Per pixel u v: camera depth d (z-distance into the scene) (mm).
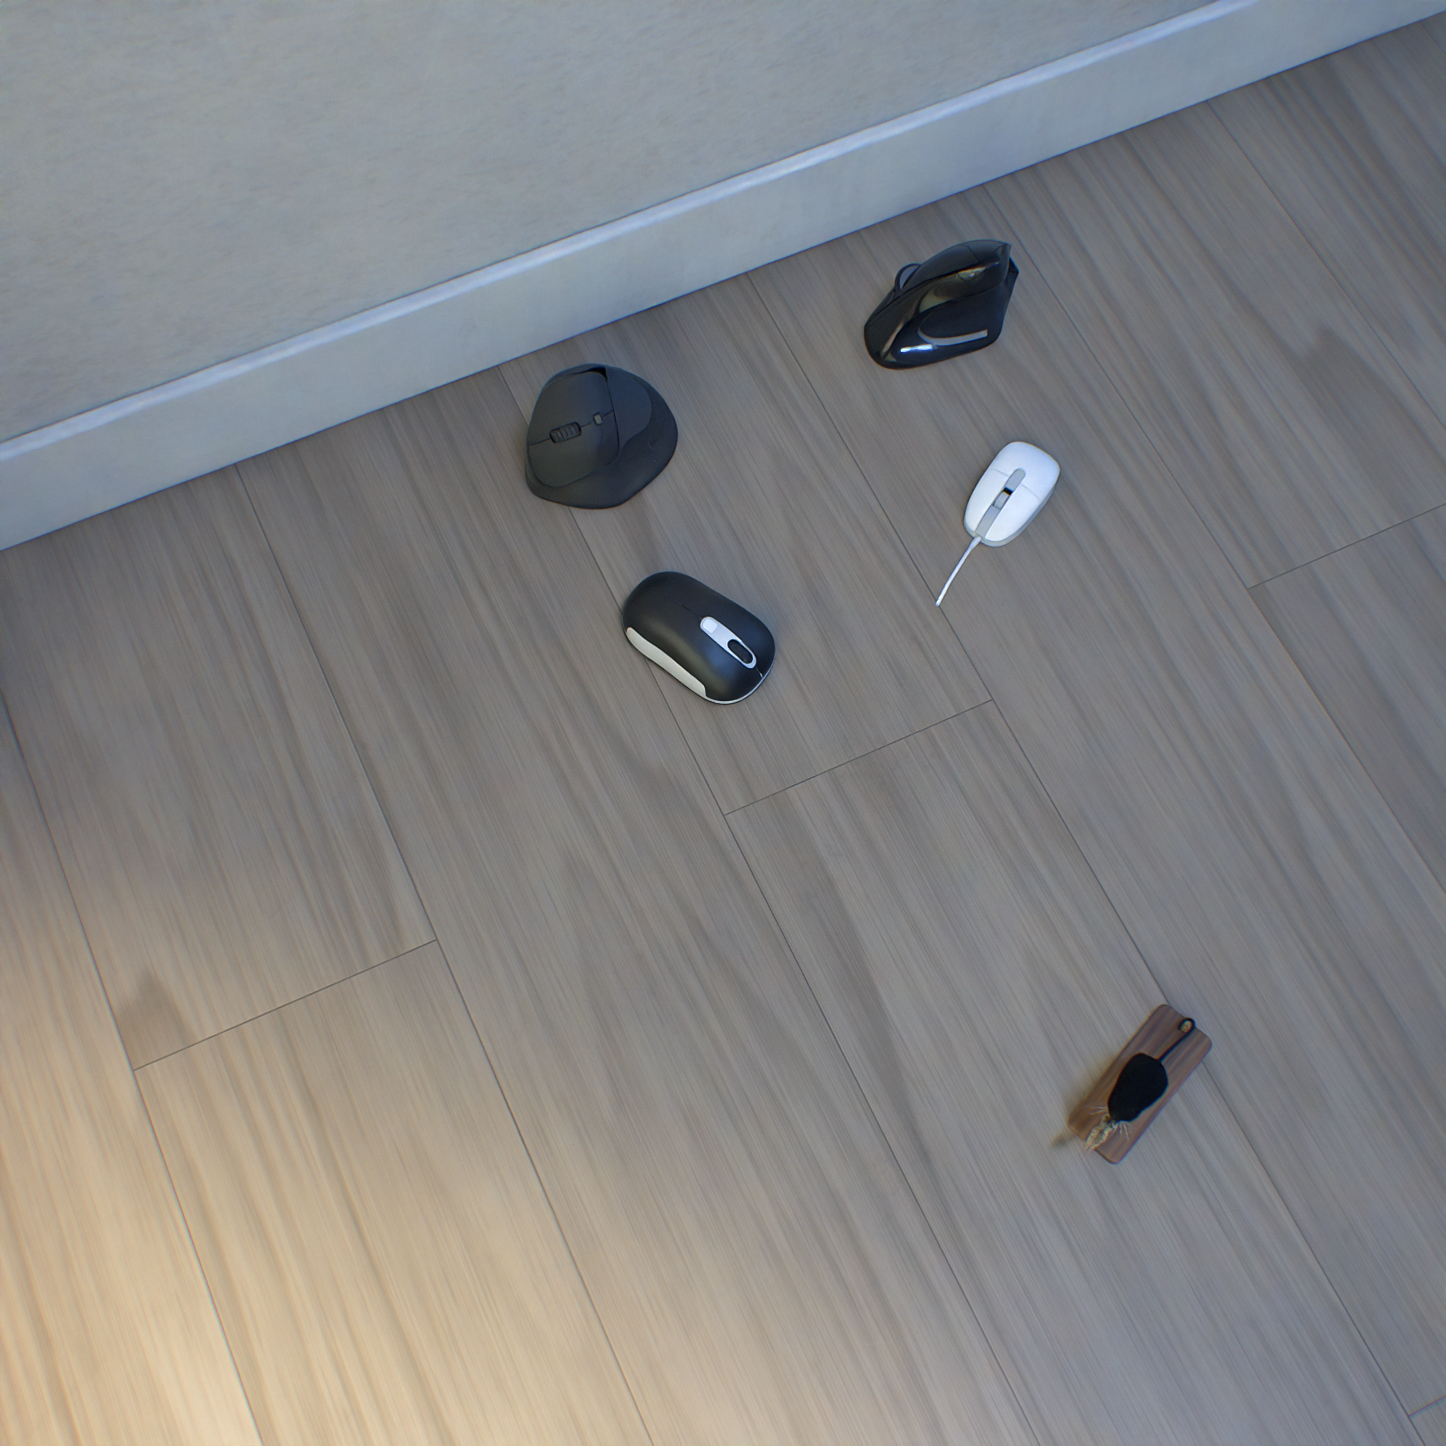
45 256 1024
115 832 1127
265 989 1089
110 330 1094
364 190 1088
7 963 1093
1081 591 1204
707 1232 1038
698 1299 1023
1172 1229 1042
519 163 1125
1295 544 1220
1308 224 1326
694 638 1148
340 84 1012
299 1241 1032
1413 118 1366
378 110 1040
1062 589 1204
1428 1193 1052
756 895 1117
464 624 1187
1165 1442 997
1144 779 1152
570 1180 1048
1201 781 1152
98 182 996
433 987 1091
